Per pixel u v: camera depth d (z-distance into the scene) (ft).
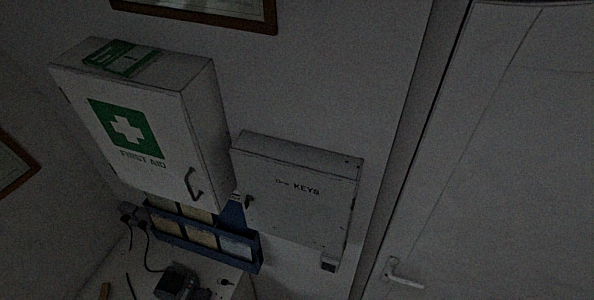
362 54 2.103
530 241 3.073
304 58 2.272
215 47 2.474
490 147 2.496
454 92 2.268
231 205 4.167
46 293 4.596
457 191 2.942
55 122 4.067
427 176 2.921
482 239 3.291
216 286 5.086
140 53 2.561
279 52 2.308
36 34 3.100
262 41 2.293
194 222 4.650
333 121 2.590
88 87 2.551
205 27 2.375
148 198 4.812
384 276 4.484
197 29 2.413
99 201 5.052
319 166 2.716
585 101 2.045
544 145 2.329
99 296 4.934
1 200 3.759
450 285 4.137
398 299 4.941
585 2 1.736
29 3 2.838
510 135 2.364
